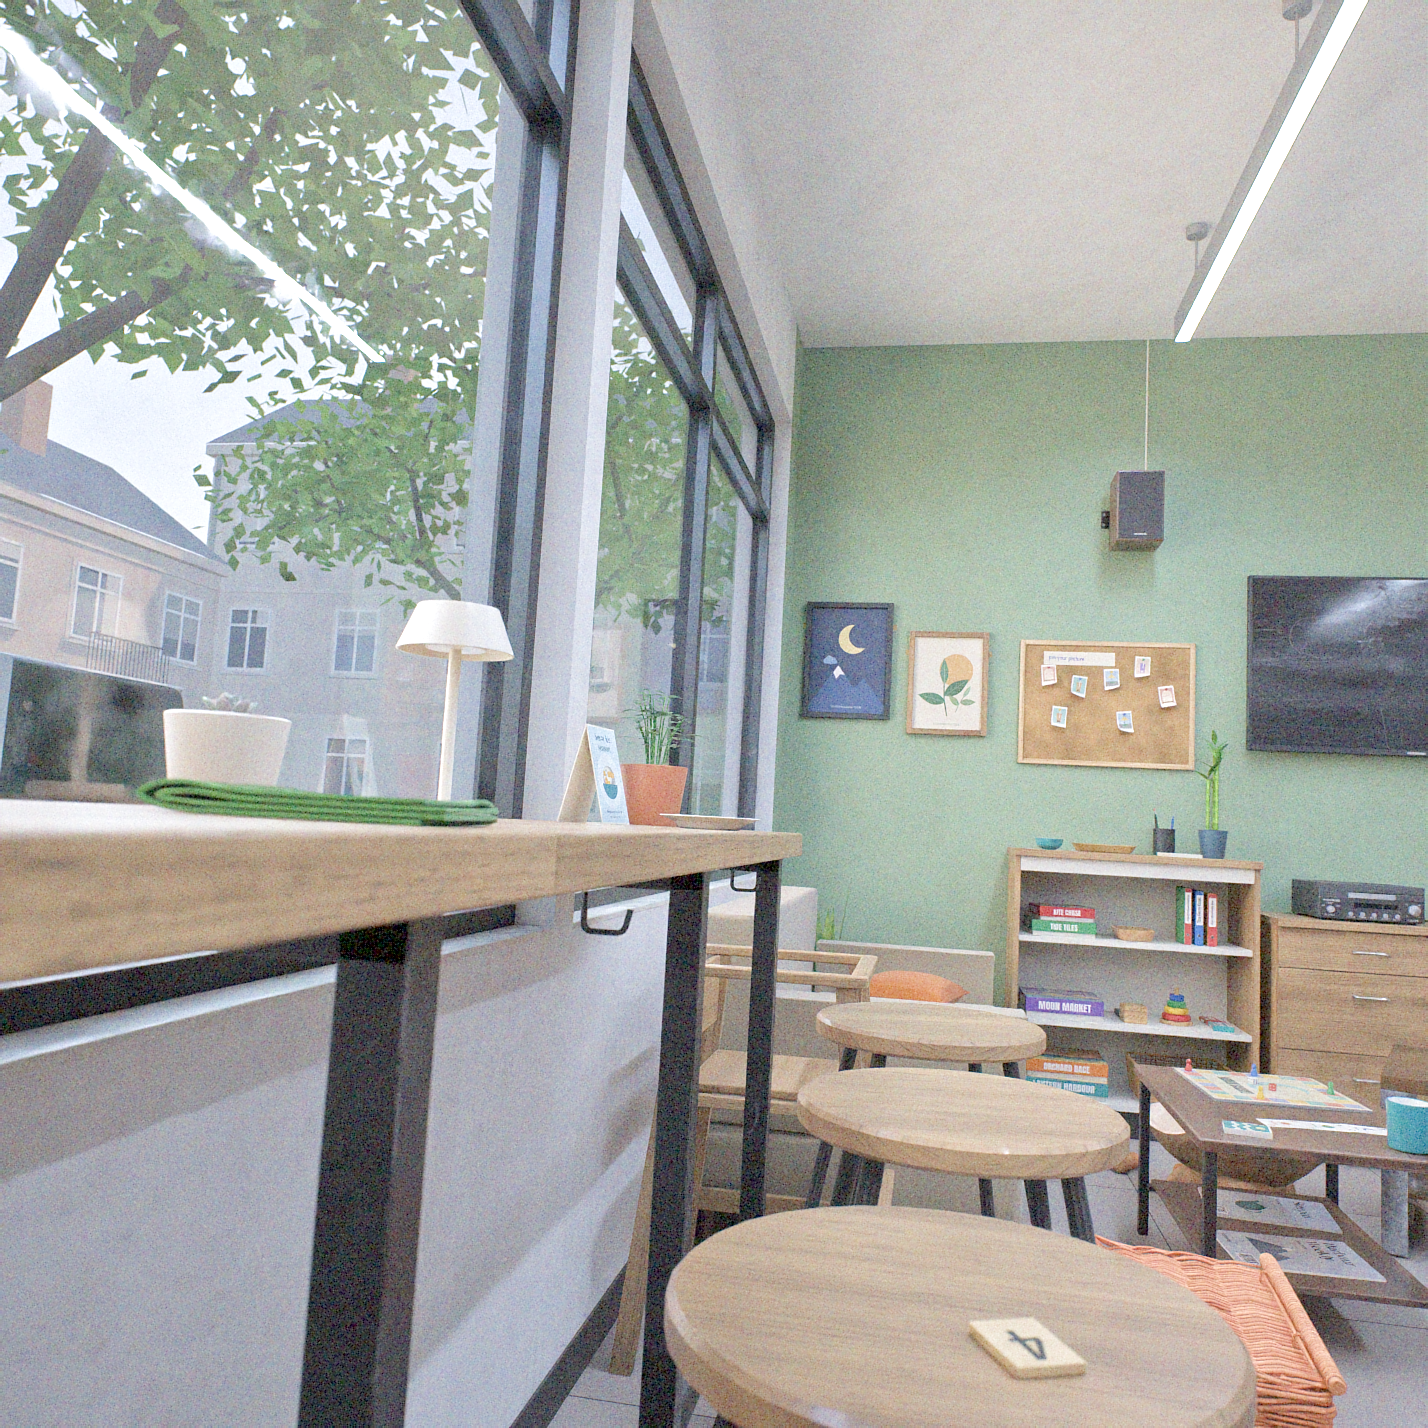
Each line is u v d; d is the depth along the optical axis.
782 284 4.044
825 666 4.526
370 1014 0.564
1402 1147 2.237
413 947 0.567
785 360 4.188
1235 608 4.279
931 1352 0.597
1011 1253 0.747
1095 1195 3.224
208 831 0.356
